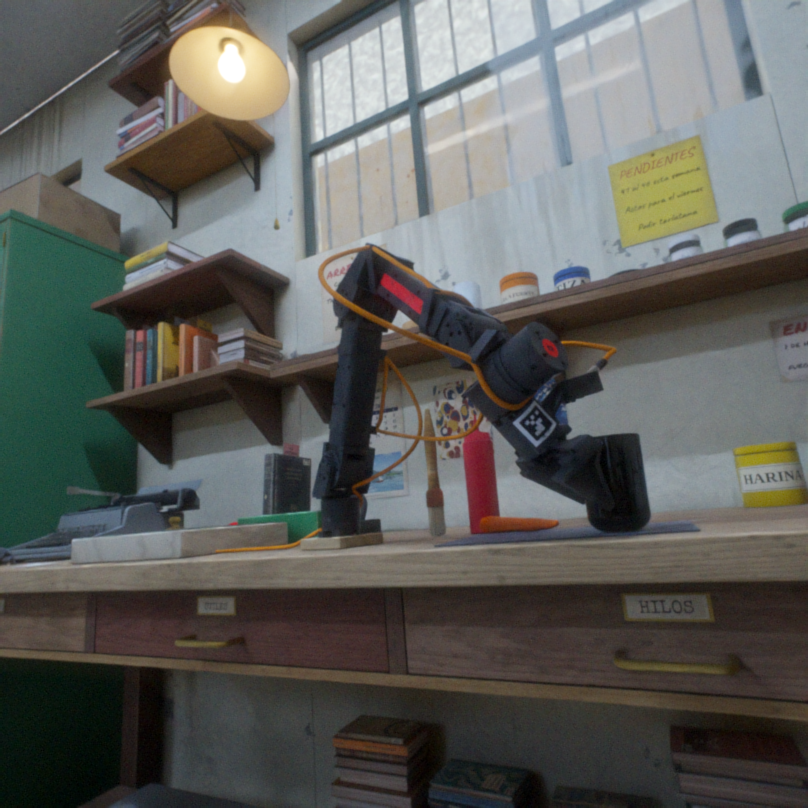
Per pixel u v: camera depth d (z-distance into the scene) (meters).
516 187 1.410
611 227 1.278
